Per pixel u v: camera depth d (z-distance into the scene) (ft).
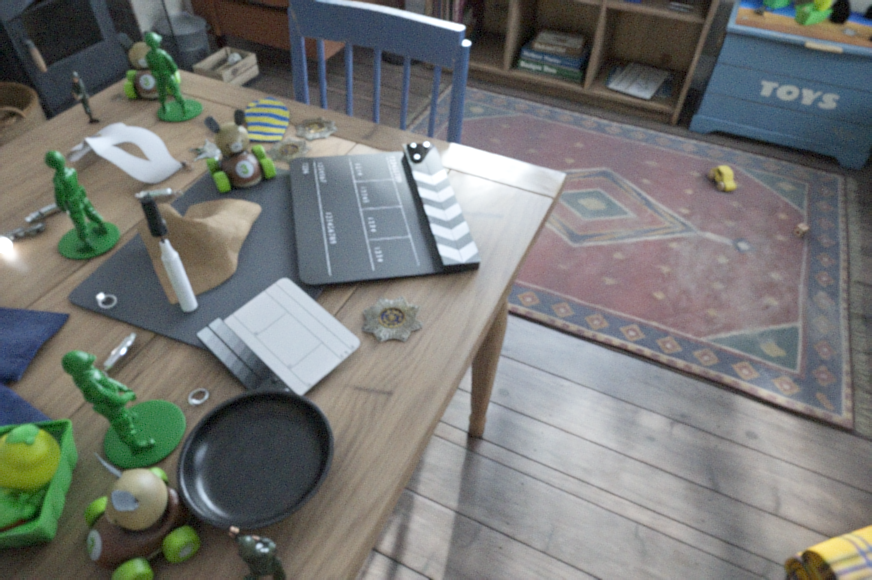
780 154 7.783
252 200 2.940
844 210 6.935
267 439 1.977
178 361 2.259
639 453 4.718
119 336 2.342
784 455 4.724
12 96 6.691
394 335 2.351
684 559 4.149
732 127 7.888
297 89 4.165
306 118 3.528
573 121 8.266
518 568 4.092
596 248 6.402
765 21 7.203
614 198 7.031
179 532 1.709
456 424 4.879
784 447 4.774
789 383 5.190
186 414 2.097
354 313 2.444
